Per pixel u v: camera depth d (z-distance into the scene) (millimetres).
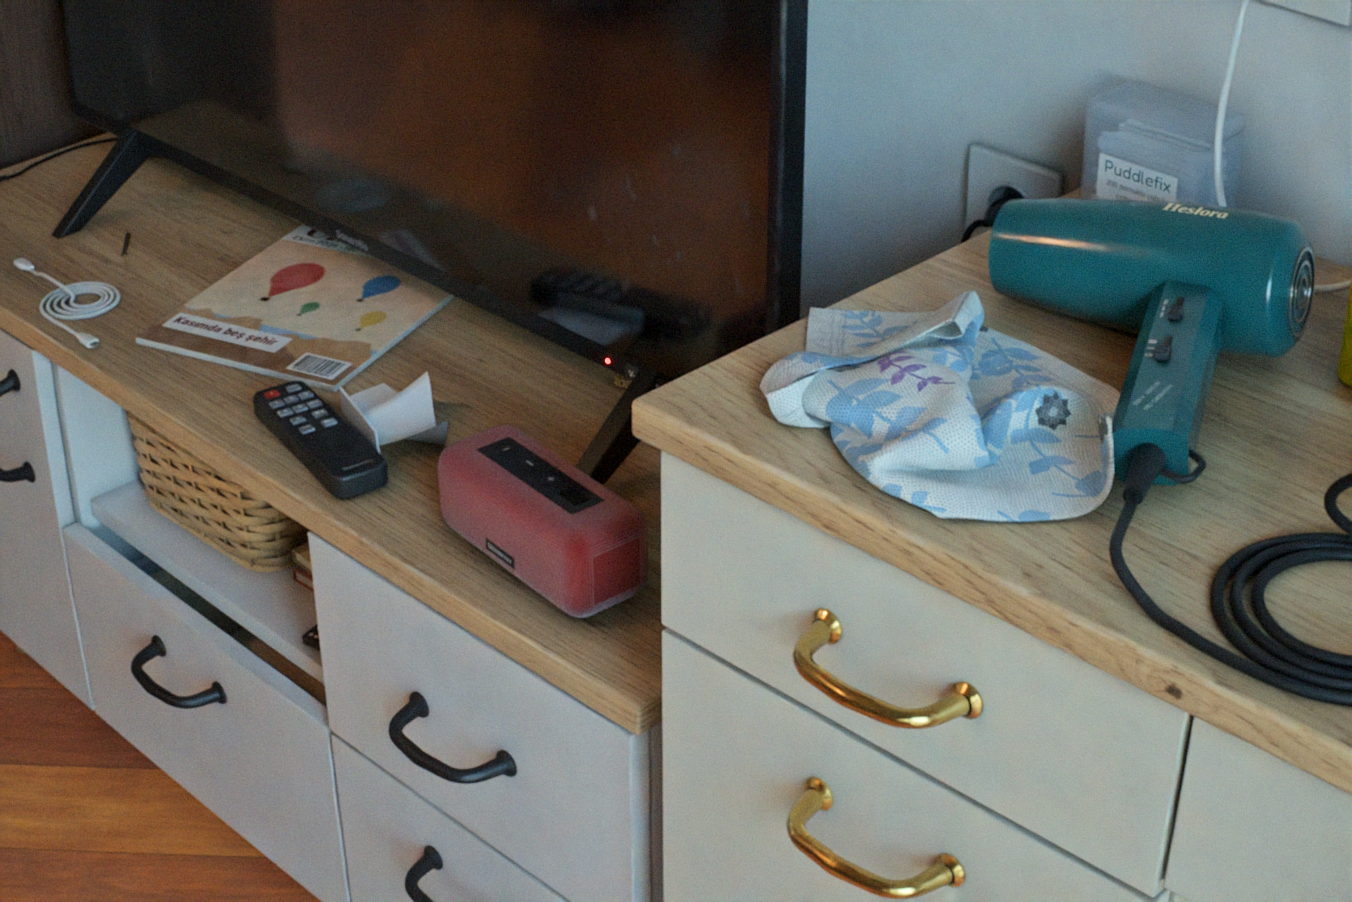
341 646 1573
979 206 1537
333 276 1851
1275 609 989
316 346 1733
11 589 2043
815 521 1091
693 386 1177
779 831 1230
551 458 1449
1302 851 948
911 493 1062
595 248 1535
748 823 1249
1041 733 1046
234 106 1821
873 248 1642
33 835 1985
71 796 2040
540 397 1672
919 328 1191
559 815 1438
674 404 1159
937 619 1070
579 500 1400
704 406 1157
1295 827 946
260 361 1710
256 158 1824
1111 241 1202
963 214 1563
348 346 1733
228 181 1873
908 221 1605
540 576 1401
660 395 1168
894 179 1599
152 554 1834
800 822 1160
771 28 1331
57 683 2205
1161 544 1039
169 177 2071
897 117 1574
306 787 1706
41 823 2001
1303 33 1298
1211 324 1141
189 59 1849
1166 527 1053
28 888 1917
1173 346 1120
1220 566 1013
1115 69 1416
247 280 1844
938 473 1092
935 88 1537
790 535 1128
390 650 1521
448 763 1521
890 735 1128
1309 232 1351
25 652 2250
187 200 2019
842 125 1617
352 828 1673
